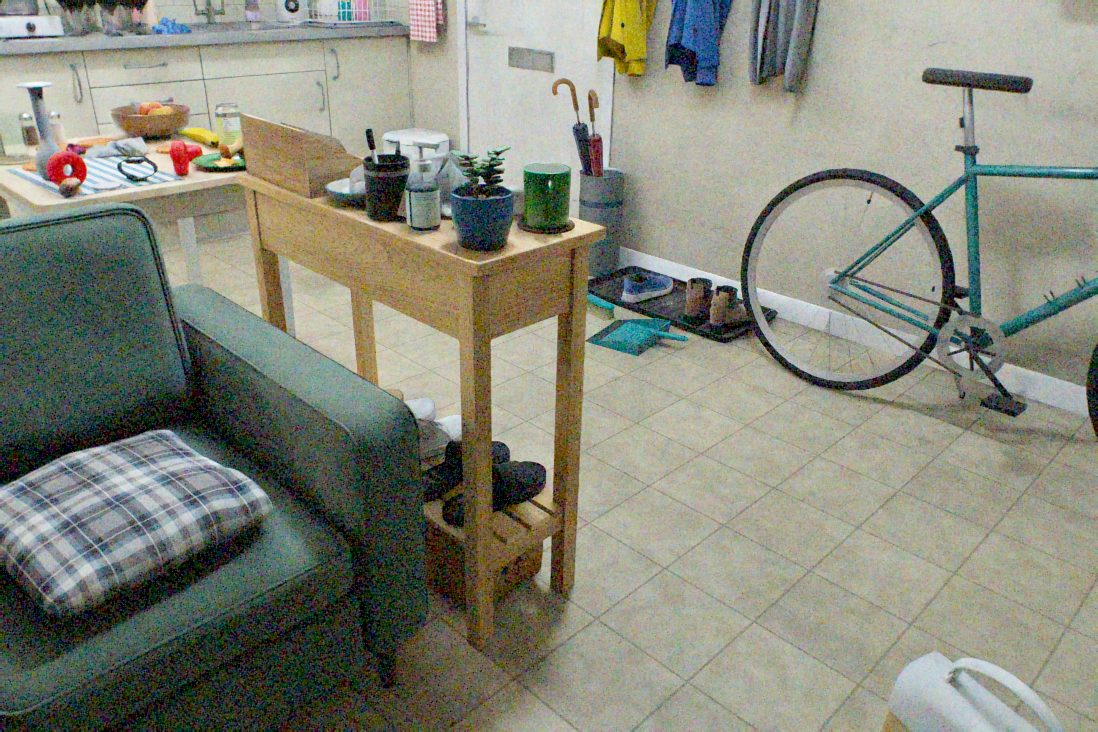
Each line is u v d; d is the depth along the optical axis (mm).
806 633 1679
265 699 1258
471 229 1287
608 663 1596
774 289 3188
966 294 2402
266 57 3798
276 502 1321
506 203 1285
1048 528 2012
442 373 2704
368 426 1232
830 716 1493
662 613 1722
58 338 1361
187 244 2596
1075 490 2162
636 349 2843
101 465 1227
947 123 2574
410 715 1478
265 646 1231
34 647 1036
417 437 1301
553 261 1416
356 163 1613
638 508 2054
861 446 2341
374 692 1523
